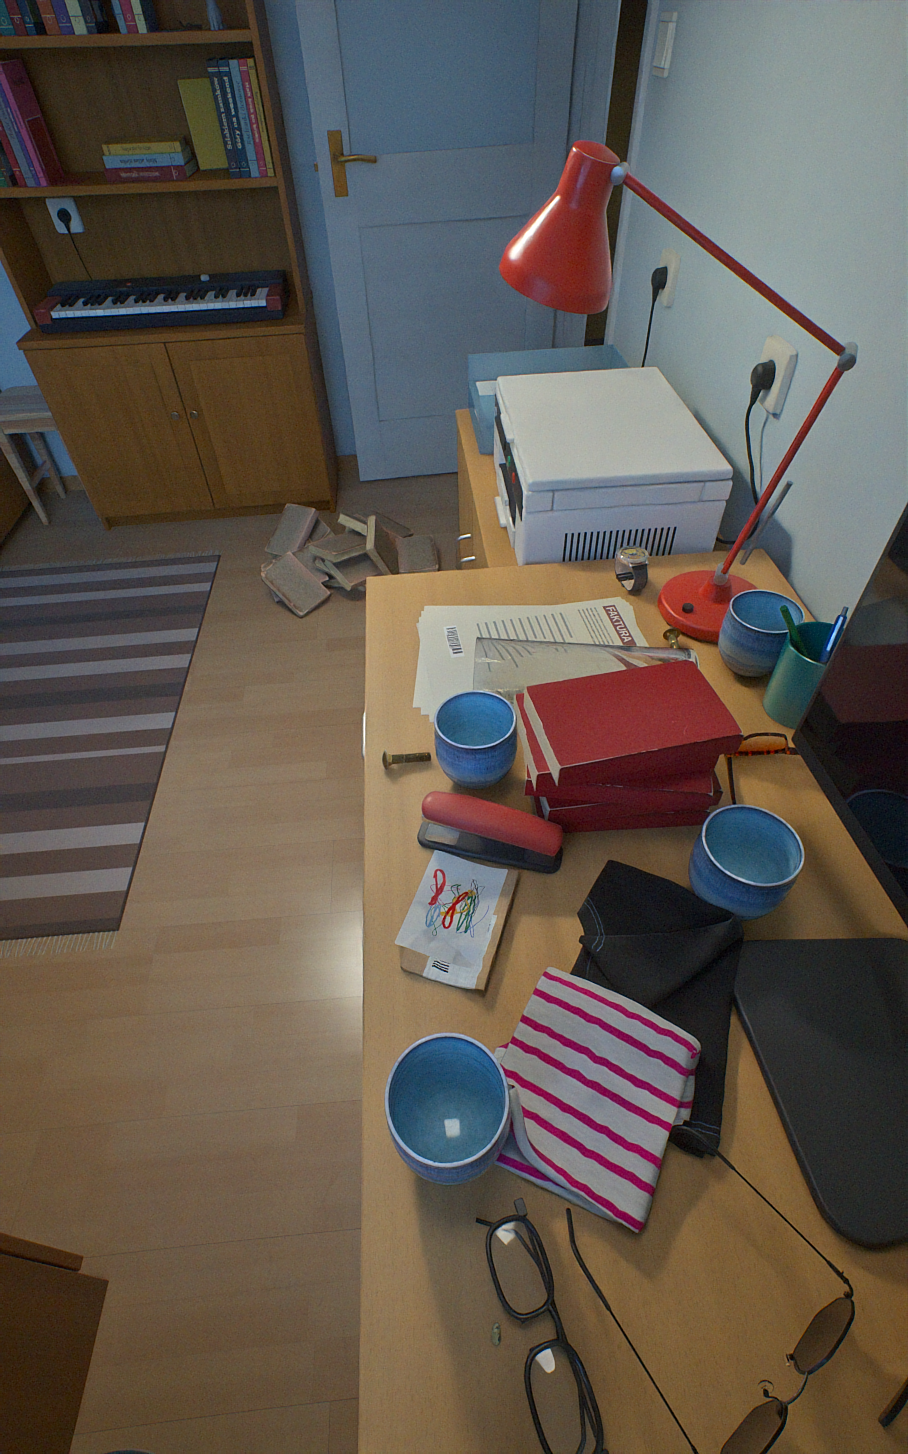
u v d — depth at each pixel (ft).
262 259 7.728
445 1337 1.474
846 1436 1.365
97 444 7.838
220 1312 3.421
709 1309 1.489
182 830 5.440
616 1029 1.794
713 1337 1.460
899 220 2.539
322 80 6.433
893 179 2.560
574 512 3.376
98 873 5.173
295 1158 3.854
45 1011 4.487
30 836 5.436
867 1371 1.423
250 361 7.321
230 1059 4.233
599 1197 1.589
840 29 2.815
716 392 4.067
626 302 5.524
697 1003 1.899
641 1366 1.434
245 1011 4.434
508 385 4.077
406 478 9.317
